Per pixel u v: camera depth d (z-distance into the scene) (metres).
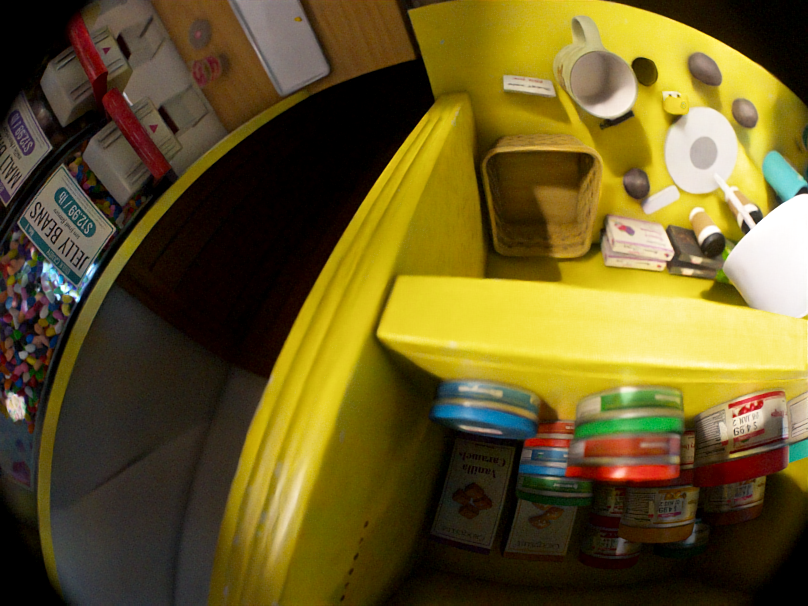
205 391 0.606
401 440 0.178
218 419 0.609
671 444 0.077
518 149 0.330
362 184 1.019
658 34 0.109
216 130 0.468
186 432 0.531
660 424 0.083
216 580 0.065
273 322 0.716
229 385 0.665
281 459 0.101
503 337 0.110
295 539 0.078
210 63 0.277
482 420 0.129
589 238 0.419
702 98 0.145
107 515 0.219
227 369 0.683
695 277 0.387
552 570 0.236
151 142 0.135
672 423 0.081
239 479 0.098
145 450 0.397
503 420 0.127
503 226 0.548
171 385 0.503
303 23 0.260
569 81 0.200
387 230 0.168
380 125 1.219
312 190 0.926
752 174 0.161
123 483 0.306
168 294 0.474
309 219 0.938
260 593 0.062
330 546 0.098
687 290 0.383
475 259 0.420
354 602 0.117
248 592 0.064
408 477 0.201
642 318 0.092
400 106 1.098
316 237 0.886
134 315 0.405
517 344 0.106
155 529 0.343
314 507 0.090
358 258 0.156
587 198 0.385
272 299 0.771
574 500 0.147
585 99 0.263
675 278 0.408
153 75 0.235
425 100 1.042
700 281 0.377
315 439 0.101
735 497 0.079
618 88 0.206
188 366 0.556
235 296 0.680
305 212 0.912
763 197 0.167
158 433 0.446
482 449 0.309
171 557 0.348
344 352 0.121
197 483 0.506
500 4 0.189
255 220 0.711
